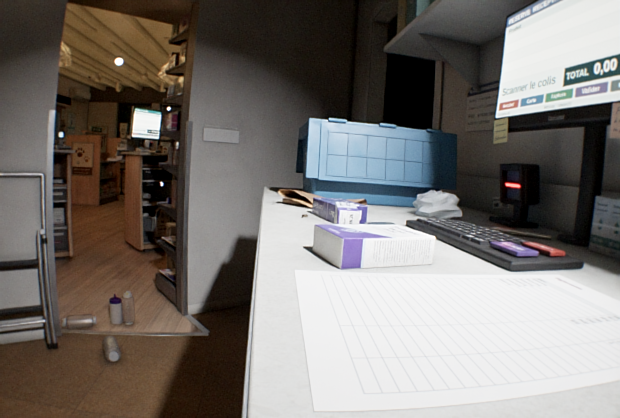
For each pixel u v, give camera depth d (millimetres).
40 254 1624
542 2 607
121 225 4964
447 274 367
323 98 2867
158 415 1332
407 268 383
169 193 3949
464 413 144
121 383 1501
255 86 2456
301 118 2752
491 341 215
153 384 1539
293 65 2635
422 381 170
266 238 484
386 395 158
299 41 2638
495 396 155
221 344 2007
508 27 723
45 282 1664
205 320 2297
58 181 3076
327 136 928
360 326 234
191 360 1797
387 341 214
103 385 1459
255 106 2480
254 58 2416
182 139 2252
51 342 1723
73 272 2852
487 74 1089
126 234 3966
